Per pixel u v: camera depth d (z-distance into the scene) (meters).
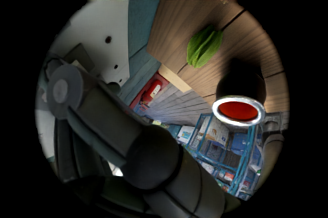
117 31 0.065
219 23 0.103
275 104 0.135
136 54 0.229
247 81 0.095
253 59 0.113
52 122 0.051
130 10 0.093
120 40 0.078
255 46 0.094
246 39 0.096
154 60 0.475
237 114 0.144
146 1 0.098
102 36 0.055
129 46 0.172
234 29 0.097
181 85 0.826
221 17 0.093
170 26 0.155
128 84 0.357
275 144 0.111
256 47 0.094
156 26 0.169
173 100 2.488
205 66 0.197
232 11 0.075
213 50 0.143
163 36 0.186
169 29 0.162
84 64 0.056
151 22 0.165
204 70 0.209
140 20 0.131
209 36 0.117
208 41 0.131
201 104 1.839
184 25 0.139
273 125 0.687
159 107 3.929
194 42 0.142
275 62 0.084
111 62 0.093
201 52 0.158
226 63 0.158
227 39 0.118
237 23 0.086
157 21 0.156
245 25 0.080
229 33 0.107
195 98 1.785
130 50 0.188
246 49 0.109
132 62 0.244
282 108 0.123
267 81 0.119
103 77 0.098
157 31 0.180
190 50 0.162
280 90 0.106
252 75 0.094
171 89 2.025
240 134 1.720
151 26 0.180
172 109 3.187
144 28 0.164
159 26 0.166
